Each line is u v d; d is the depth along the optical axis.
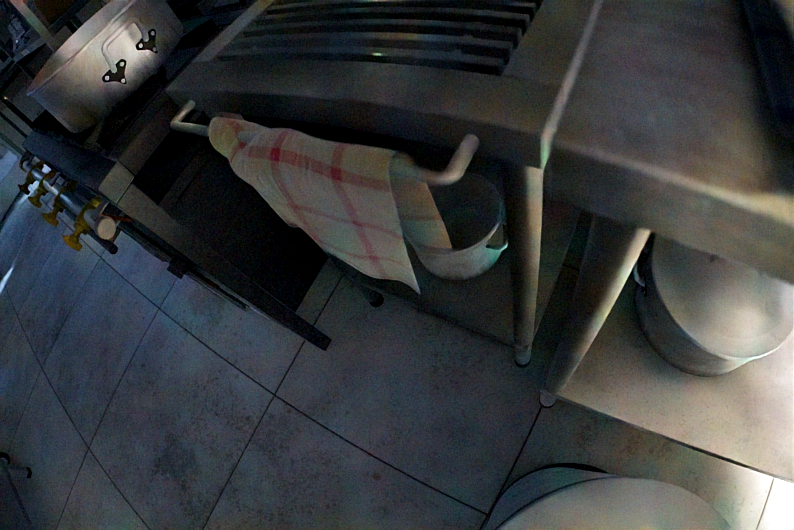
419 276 0.912
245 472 1.006
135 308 1.416
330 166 0.318
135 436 1.152
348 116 0.341
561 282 1.019
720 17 0.158
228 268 0.717
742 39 0.147
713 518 0.260
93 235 0.759
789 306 0.475
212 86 0.411
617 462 0.784
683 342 0.554
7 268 2.062
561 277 1.025
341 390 1.050
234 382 1.145
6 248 2.217
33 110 2.398
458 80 0.295
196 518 0.971
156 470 1.074
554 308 0.994
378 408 1.002
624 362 0.675
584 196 0.164
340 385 1.057
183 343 1.266
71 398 1.319
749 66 0.138
